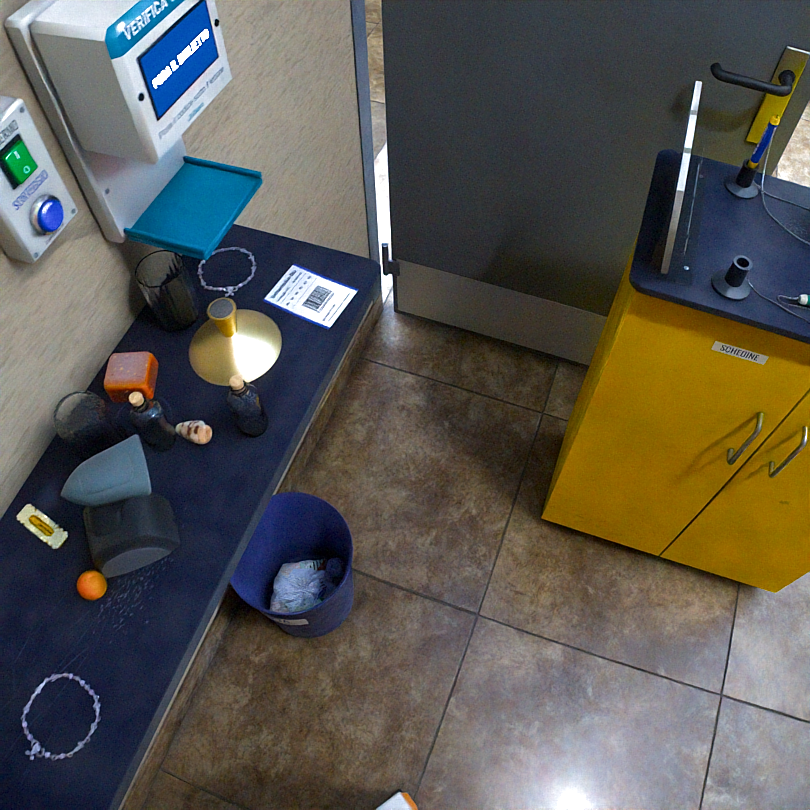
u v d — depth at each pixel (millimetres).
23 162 601
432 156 1578
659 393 1141
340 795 1447
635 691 1551
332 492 1841
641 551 1735
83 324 837
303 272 974
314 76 1225
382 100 2758
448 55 1340
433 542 1762
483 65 1331
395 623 1653
